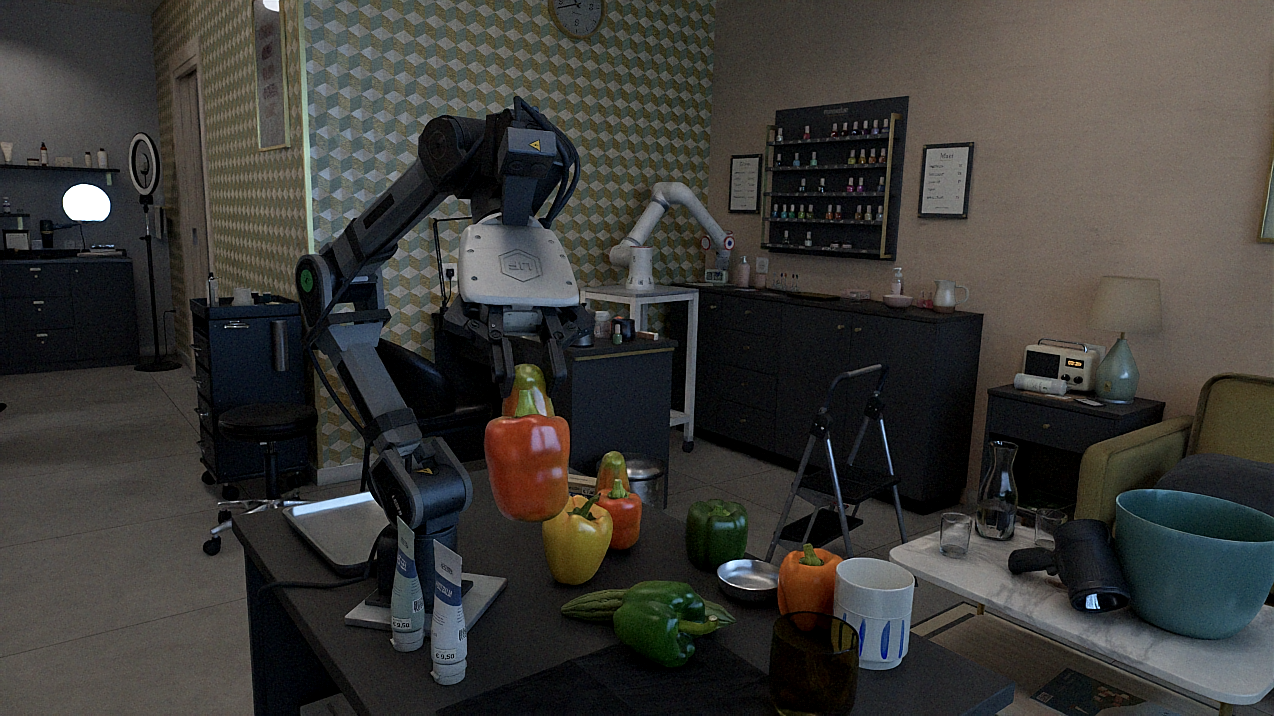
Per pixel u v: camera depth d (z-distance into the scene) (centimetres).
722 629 91.3
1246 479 221.5
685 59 456.0
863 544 318.1
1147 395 302.0
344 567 100.4
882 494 366.1
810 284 425.3
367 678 80.3
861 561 89.3
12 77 587.4
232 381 337.9
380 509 123.8
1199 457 240.5
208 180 505.7
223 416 299.6
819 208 414.2
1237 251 276.0
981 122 343.8
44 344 590.1
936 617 260.3
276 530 116.0
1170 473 233.7
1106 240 308.6
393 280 375.4
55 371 599.3
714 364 438.8
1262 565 158.3
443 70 374.1
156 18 612.0
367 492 126.0
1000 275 343.0
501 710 75.5
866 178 390.1
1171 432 267.3
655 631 80.0
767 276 449.0
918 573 196.7
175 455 408.8
